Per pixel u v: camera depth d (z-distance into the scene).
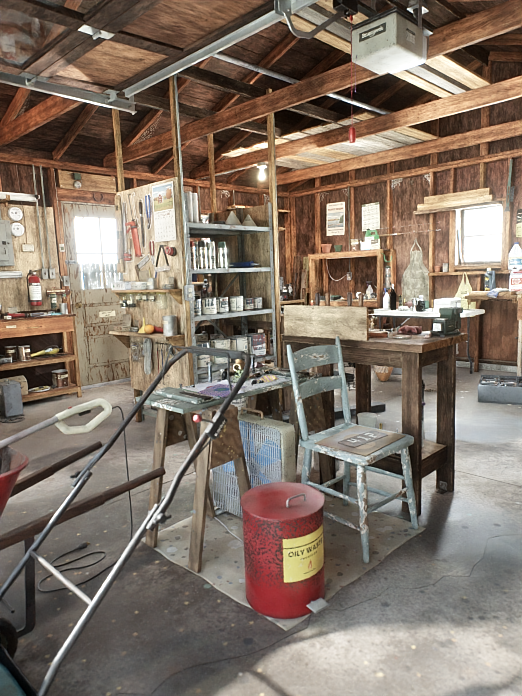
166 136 4.966
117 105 3.098
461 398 4.792
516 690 1.488
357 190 7.197
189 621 1.827
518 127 5.028
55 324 5.157
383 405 4.424
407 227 6.740
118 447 3.747
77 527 2.554
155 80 2.776
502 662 1.593
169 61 2.595
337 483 2.963
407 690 1.499
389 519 2.512
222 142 6.157
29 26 3.791
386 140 5.589
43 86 2.788
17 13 3.658
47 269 5.324
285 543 1.773
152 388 1.851
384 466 2.676
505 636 1.702
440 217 6.415
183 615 1.860
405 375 2.479
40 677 1.602
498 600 1.884
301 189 7.885
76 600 1.973
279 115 5.903
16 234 5.095
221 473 2.605
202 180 6.849
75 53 2.424
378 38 2.453
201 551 2.121
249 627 1.784
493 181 5.929
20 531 1.794
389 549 2.243
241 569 2.133
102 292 5.848
